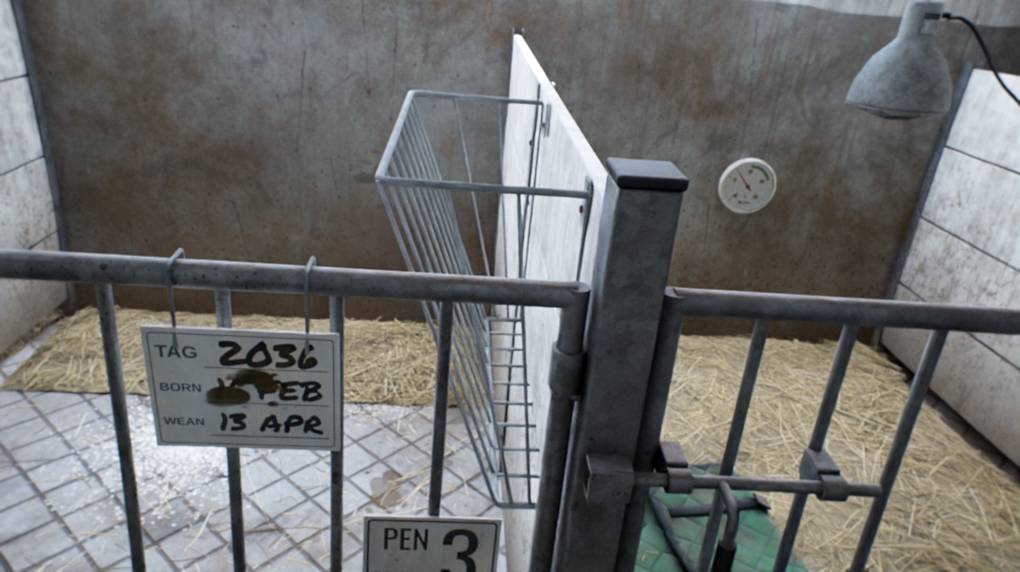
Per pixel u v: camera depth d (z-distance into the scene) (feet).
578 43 7.579
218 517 5.723
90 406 6.880
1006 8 7.688
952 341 7.778
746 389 2.486
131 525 2.577
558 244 3.577
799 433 6.991
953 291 7.798
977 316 2.397
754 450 6.682
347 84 7.628
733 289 8.800
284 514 5.802
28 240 7.454
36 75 7.438
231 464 2.498
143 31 7.339
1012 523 6.099
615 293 2.231
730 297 2.339
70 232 8.118
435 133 7.873
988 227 7.380
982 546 5.866
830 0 7.550
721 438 6.786
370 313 8.689
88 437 6.477
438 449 2.520
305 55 7.496
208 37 7.387
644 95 7.825
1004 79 7.353
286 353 2.304
